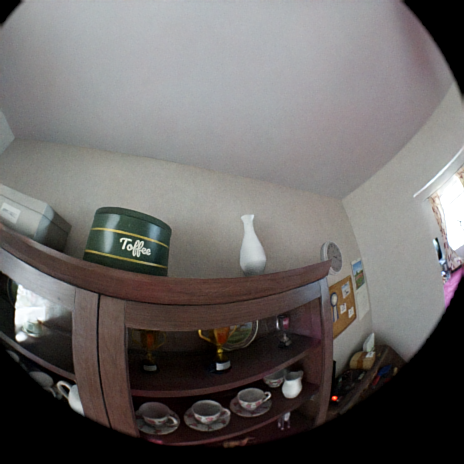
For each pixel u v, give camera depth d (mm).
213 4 263
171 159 878
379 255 781
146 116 632
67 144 685
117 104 556
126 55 384
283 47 379
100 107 548
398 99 370
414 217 510
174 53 413
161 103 586
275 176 1032
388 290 533
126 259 266
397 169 740
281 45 373
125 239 289
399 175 716
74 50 288
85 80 418
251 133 737
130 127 671
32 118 452
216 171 968
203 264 604
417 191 510
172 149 814
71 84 407
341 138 714
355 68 358
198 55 427
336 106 550
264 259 457
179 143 782
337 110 567
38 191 459
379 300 571
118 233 290
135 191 699
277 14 272
